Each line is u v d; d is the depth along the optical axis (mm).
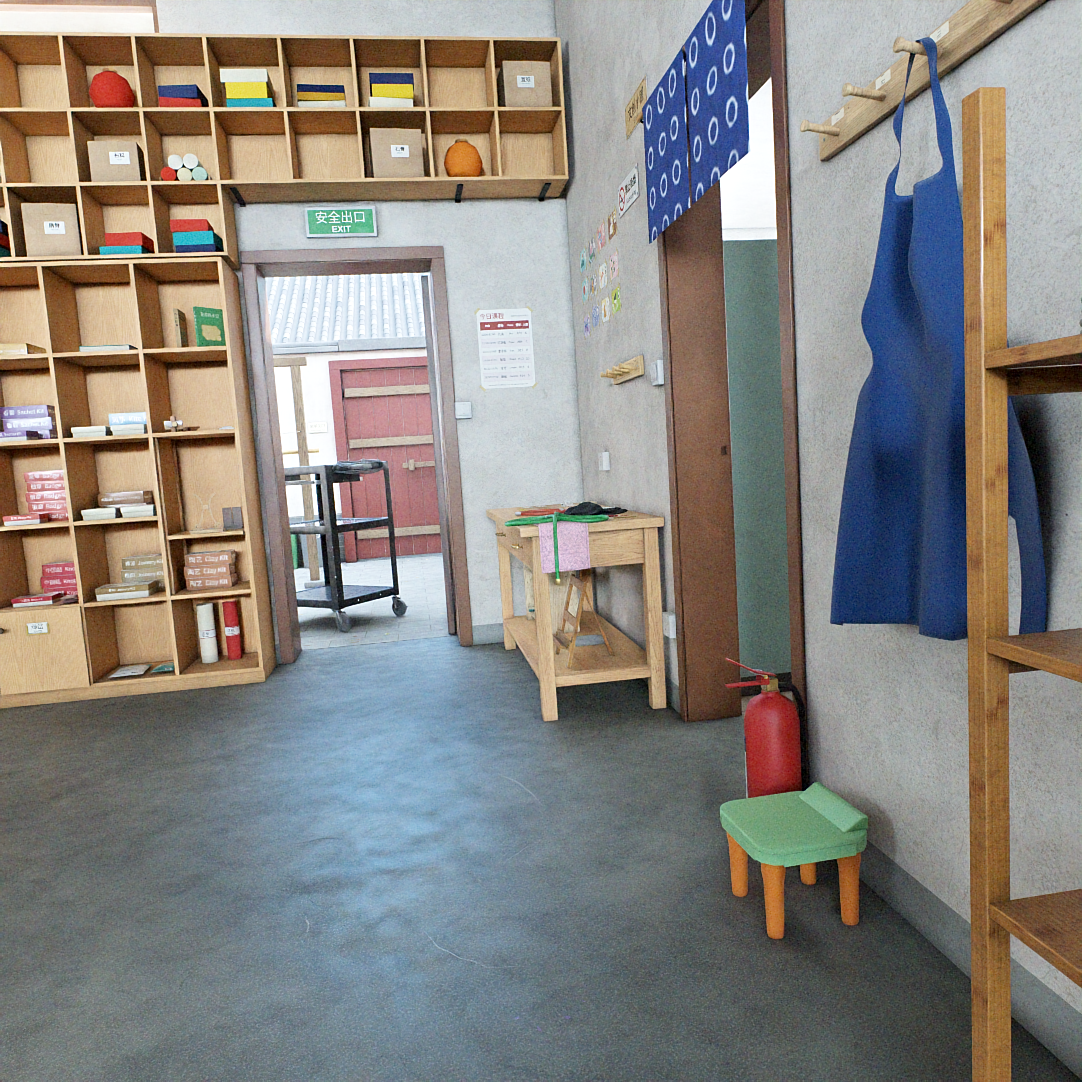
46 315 3843
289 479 5731
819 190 1880
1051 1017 1363
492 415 4600
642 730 3079
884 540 1561
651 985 1608
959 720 1537
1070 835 1290
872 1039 1426
